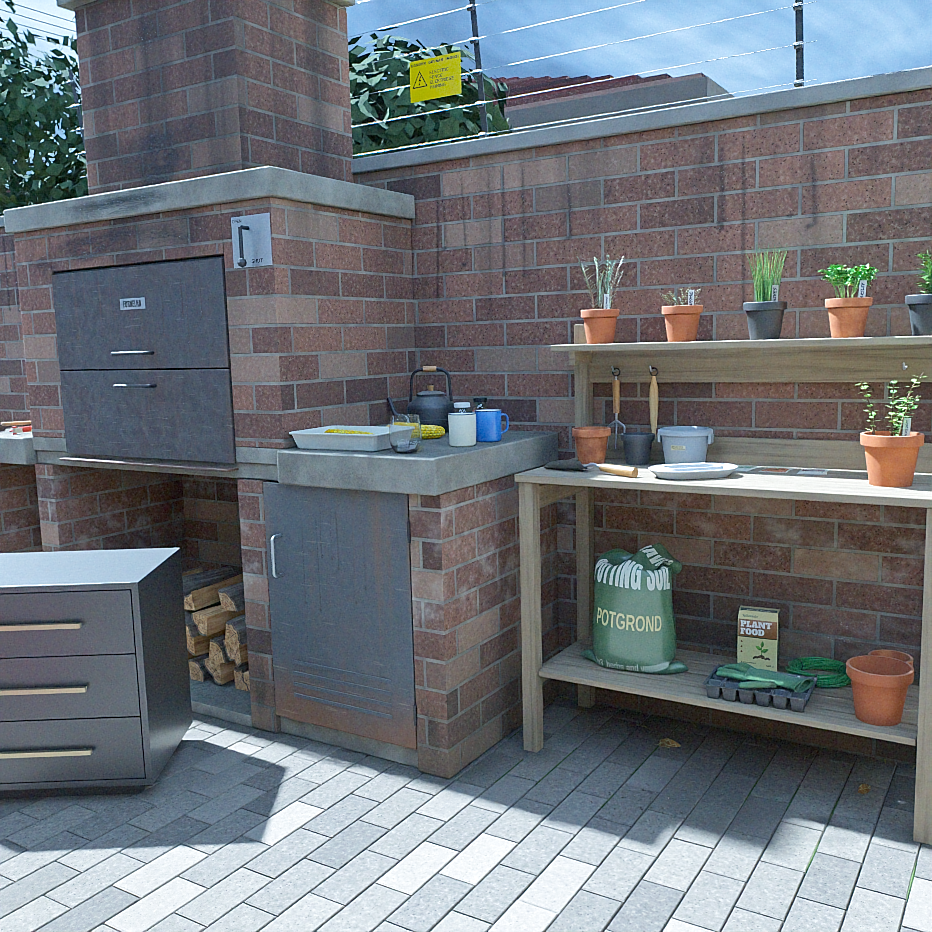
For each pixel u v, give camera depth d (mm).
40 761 2474
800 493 2226
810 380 2570
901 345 2439
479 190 3073
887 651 2495
